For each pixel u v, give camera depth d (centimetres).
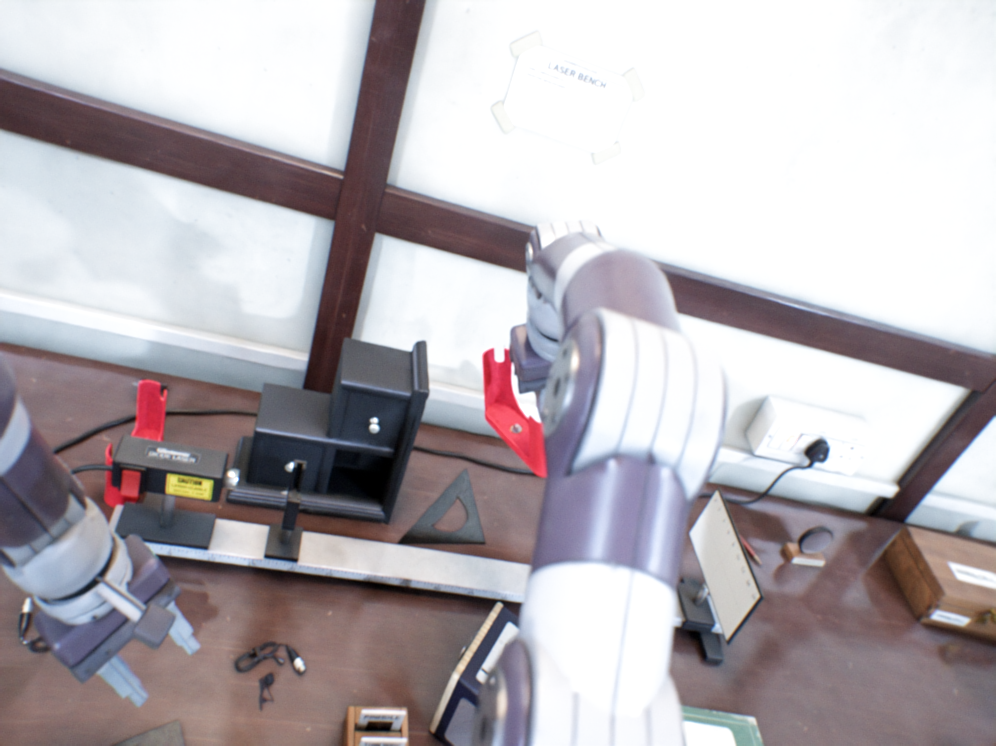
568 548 37.8
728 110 106.7
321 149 104.2
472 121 103.9
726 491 144.3
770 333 127.2
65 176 103.1
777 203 115.8
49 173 102.7
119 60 95.5
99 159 102.2
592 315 41.3
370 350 104.3
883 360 132.9
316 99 100.3
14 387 43.0
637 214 114.5
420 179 107.9
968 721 122.5
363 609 99.7
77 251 109.4
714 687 109.9
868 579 139.5
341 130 102.9
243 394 120.5
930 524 163.5
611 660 35.9
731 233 118.0
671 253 119.0
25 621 84.4
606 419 37.7
